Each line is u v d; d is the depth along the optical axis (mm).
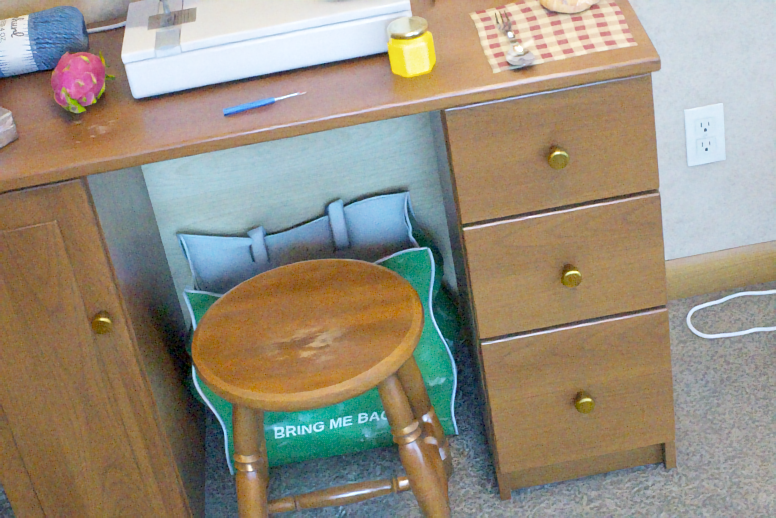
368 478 2514
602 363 2265
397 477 2284
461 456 2525
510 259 2147
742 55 2546
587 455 2361
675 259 2755
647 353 2264
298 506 2275
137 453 2268
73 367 2166
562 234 2134
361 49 2086
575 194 2100
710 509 2332
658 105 2583
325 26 2065
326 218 2534
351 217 2541
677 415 2527
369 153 2534
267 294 2181
